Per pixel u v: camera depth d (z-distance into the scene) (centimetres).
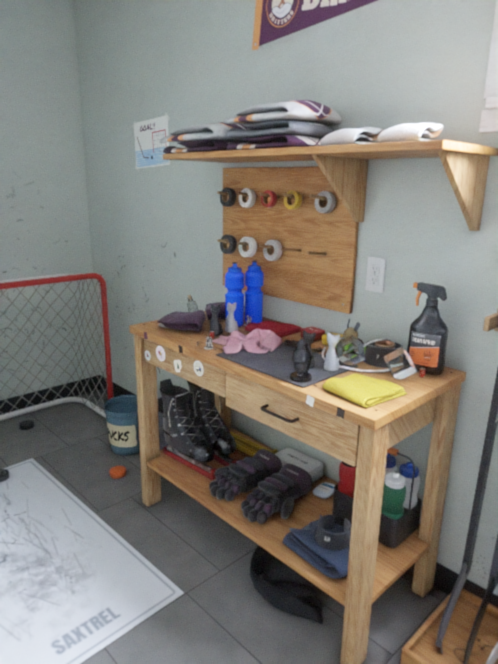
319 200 177.1
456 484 164.5
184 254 247.6
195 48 215.5
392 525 161.2
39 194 288.1
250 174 202.7
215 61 208.4
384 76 156.9
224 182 214.4
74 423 292.4
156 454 215.3
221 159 184.9
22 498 221.8
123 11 247.4
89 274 265.2
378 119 160.9
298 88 181.0
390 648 153.4
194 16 212.4
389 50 154.2
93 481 236.2
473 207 138.4
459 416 159.4
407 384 143.8
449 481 166.1
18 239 285.4
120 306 302.7
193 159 188.8
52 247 299.6
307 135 157.5
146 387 204.3
